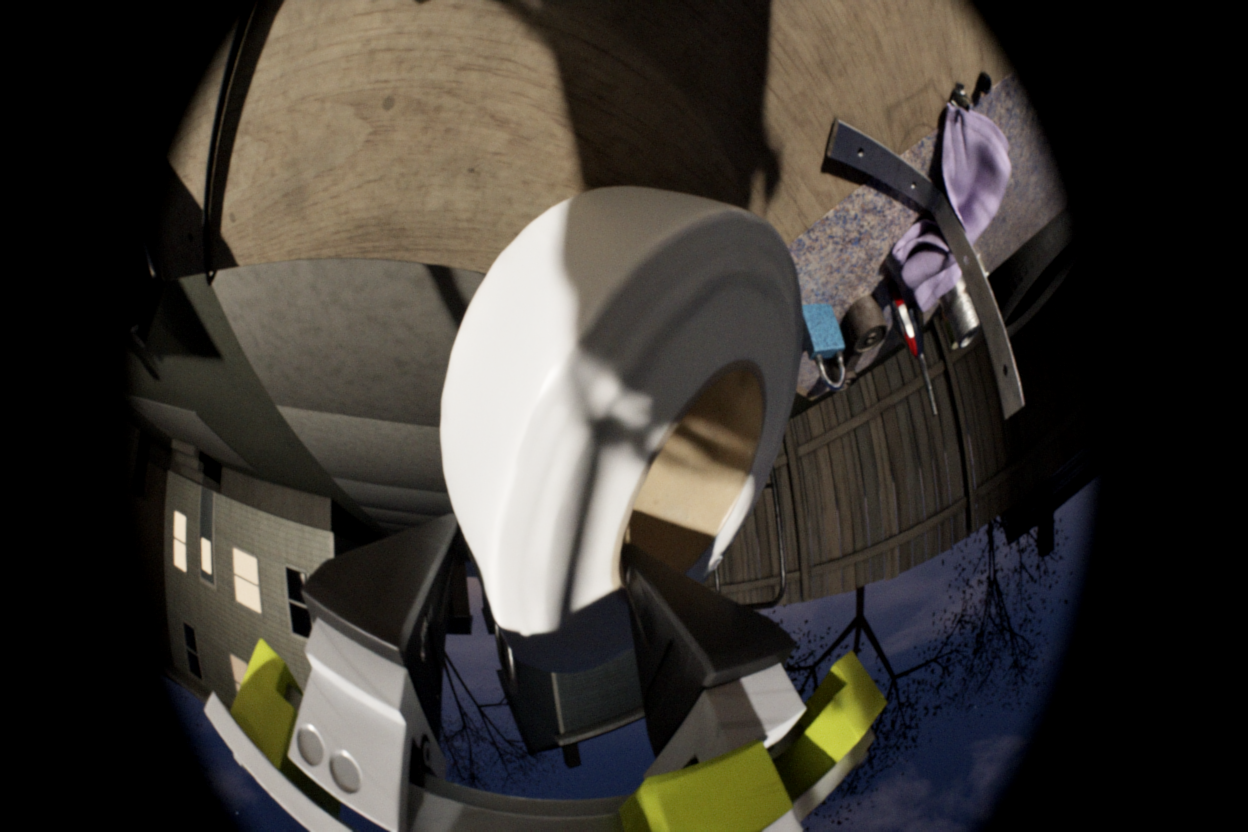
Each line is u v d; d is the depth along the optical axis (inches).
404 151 3.59
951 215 2.62
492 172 4.86
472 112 3.57
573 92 3.75
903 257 5.48
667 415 3.08
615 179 5.56
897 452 81.90
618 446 2.80
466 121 3.68
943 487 57.45
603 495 2.94
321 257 4.33
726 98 3.78
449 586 2.92
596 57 3.18
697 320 2.81
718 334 3.10
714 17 2.29
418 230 5.38
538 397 2.09
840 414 109.82
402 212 4.78
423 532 2.86
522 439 2.13
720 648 2.14
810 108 3.36
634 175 5.50
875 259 6.65
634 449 2.96
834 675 1.99
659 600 2.92
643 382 2.68
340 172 2.98
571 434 2.39
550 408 2.17
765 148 4.62
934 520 59.26
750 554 146.99
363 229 4.55
